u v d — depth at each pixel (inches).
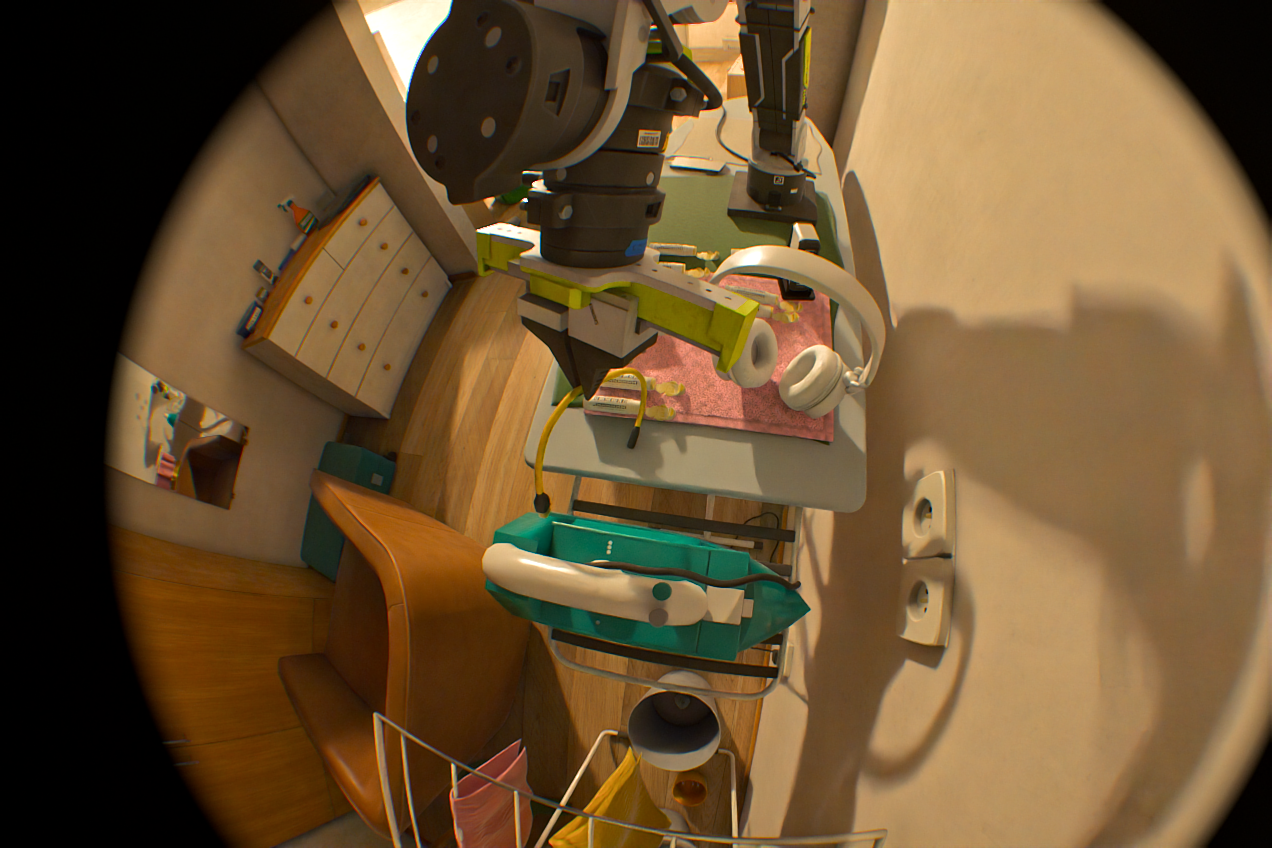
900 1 7.37
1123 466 4.38
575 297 5.80
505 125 2.02
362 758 17.52
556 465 14.23
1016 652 6.82
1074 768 3.41
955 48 5.91
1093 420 5.32
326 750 14.83
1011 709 6.22
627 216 4.94
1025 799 4.24
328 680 23.58
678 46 2.34
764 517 48.67
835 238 18.07
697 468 14.21
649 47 3.03
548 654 43.34
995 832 4.45
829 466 14.26
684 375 15.09
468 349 56.65
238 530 25.02
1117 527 4.42
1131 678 3.04
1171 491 3.03
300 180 19.29
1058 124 3.58
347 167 25.14
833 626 22.52
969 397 11.00
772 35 6.46
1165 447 3.21
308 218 24.65
